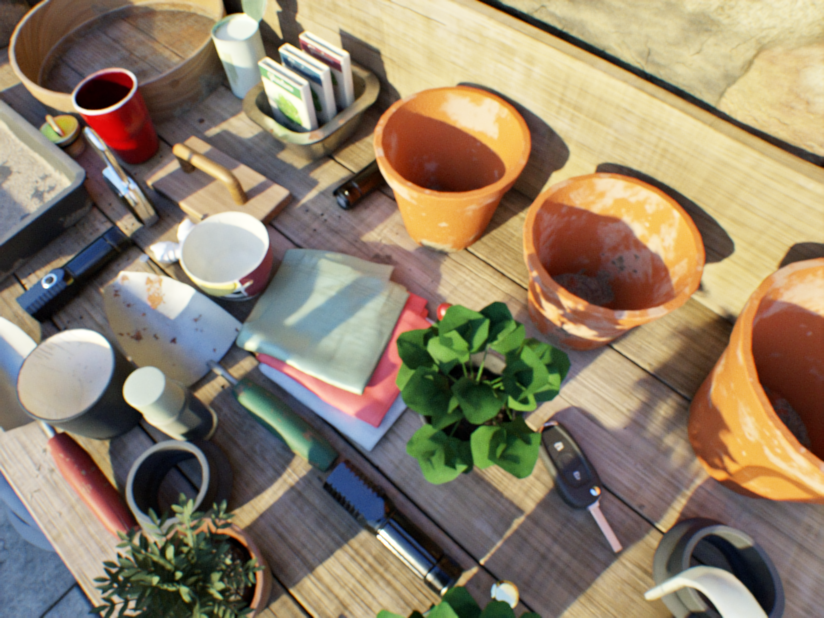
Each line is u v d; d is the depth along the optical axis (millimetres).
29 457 490
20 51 710
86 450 468
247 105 627
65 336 453
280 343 501
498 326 381
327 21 648
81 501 469
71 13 780
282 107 624
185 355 528
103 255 573
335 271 551
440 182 615
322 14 645
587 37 473
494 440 357
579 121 492
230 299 543
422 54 575
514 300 554
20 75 668
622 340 528
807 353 443
